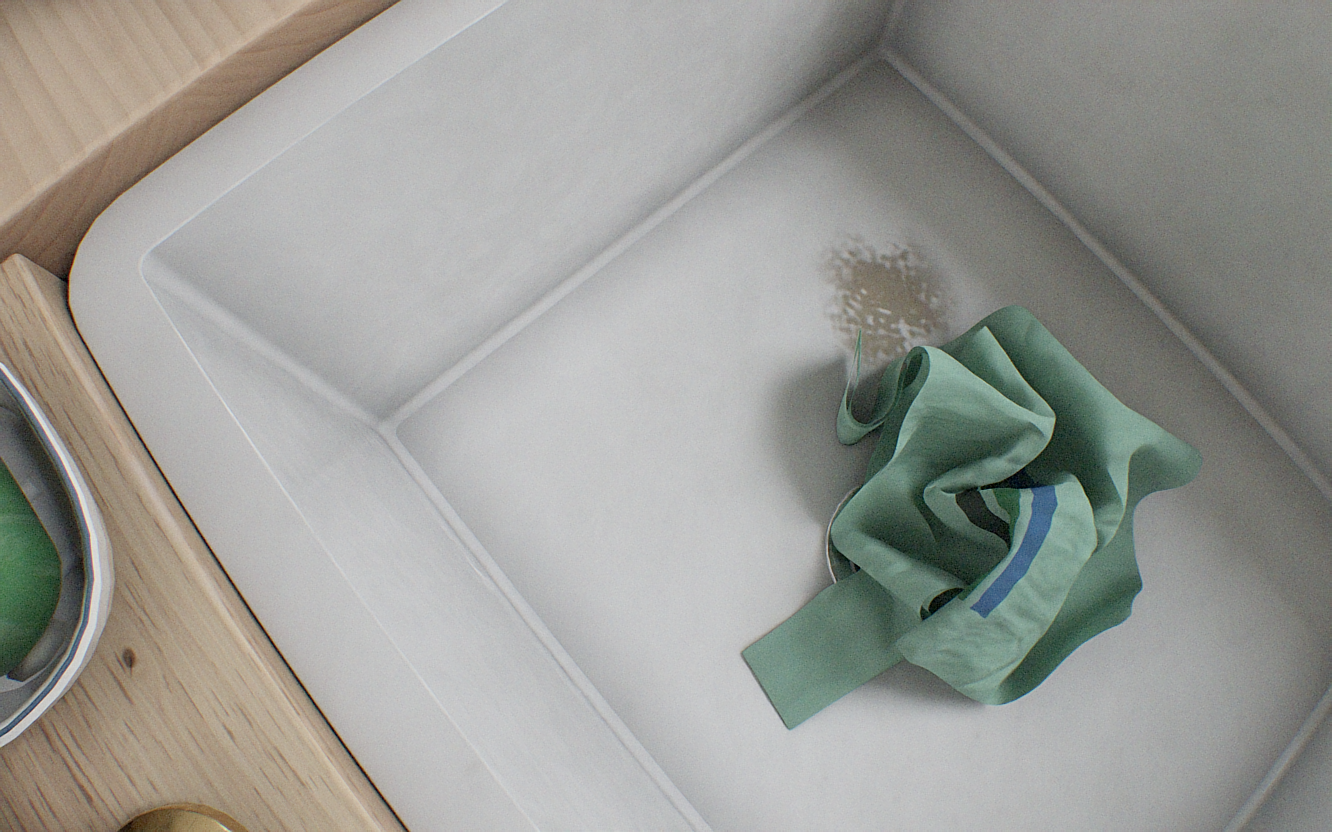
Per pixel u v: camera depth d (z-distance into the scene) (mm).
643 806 333
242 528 216
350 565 225
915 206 509
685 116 429
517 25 283
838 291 491
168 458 222
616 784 320
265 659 200
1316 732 413
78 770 187
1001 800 409
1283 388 446
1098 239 499
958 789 411
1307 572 446
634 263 494
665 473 456
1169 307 486
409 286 369
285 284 304
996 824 406
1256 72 341
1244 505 457
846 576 441
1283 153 355
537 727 277
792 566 443
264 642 206
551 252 443
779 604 437
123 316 234
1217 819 405
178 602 201
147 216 244
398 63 261
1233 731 419
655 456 459
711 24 374
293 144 252
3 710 178
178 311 250
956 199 511
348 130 265
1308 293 392
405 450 457
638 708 420
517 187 368
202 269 265
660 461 458
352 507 276
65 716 191
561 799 236
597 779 297
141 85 235
